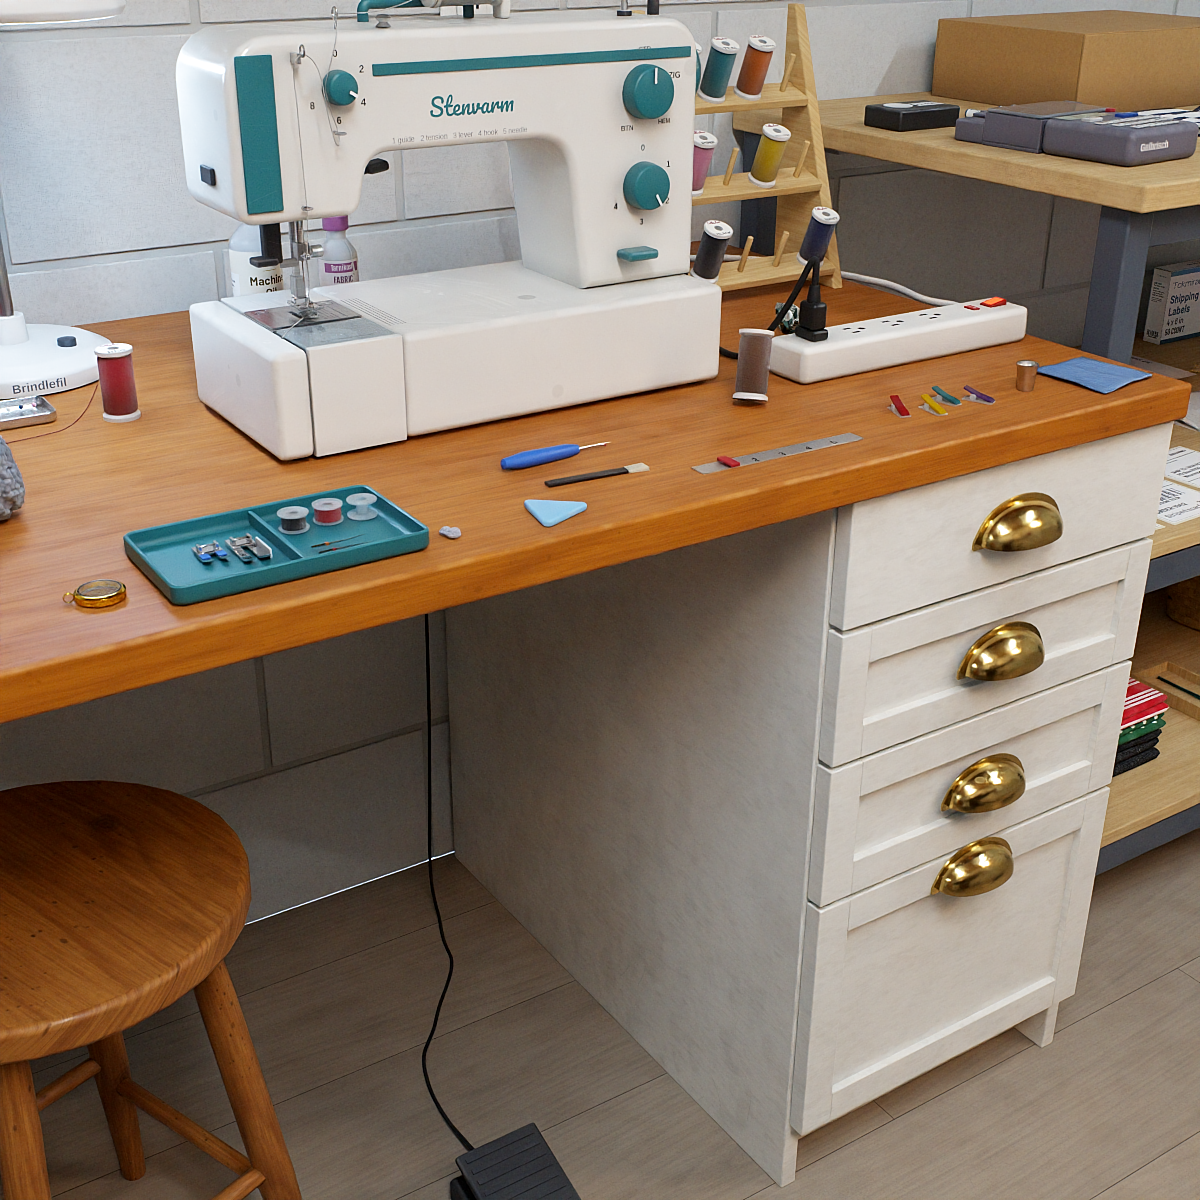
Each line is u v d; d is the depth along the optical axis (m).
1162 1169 1.505
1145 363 2.171
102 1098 1.411
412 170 1.613
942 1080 1.615
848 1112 1.569
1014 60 1.797
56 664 0.844
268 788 1.793
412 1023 1.688
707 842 1.447
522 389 1.206
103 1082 1.393
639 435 1.191
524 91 1.164
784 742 1.306
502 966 1.778
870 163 1.957
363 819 1.887
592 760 1.603
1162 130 1.446
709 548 1.334
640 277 1.286
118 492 1.072
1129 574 1.398
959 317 1.394
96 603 0.899
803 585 1.234
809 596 1.231
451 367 1.163
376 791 1.882
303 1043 1.658
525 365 1.199
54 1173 1.489
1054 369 1.344
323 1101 1.580
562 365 1.219
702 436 1.190
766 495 1.095
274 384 1.091
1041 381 1.330
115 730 1.657
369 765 1.862
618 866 1.608
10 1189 1.070
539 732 1.691
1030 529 1.256
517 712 1.726
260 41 1.043
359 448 1.145
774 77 1.826
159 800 1.250
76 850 1.185
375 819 1.897
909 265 2.059
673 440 1.181
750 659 1.320
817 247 1.587
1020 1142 1.536
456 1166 1.501
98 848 1.188
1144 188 1.356
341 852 1.886
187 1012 1.702
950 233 2.079
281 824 1.822
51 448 1.153
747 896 1.410
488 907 1.880
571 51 1.173
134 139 1.446
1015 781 1.377
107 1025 1.027
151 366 1.348
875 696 1.273
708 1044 1.534
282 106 1.066
